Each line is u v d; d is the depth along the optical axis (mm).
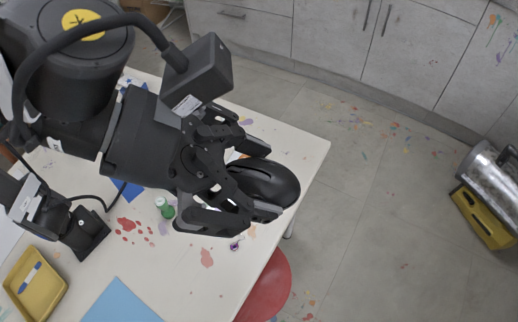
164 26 2166
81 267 498
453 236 1114
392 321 937
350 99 1611
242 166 290
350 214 1202
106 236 538
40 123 145
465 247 1080
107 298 464
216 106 276
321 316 968
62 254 511
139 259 512
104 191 600
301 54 1538
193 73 147
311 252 1113
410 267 1053
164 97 155
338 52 1401
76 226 469
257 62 1828
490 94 1074
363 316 957
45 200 414
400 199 1234
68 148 164
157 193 596
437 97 1269
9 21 86
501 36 857
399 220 1175
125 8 2102
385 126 1489
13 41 94
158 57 1921
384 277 1038
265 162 290
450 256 1064
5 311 427
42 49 93
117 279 486
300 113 1546
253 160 294
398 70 1288
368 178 1302
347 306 983
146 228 550
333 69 1506
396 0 1021
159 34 133
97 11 120
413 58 1191
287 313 979
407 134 1456
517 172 896
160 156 186
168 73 164
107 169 182
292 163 633
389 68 1309
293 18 1371
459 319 908
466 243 1090
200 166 218
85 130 160
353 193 1260
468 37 954
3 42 94
